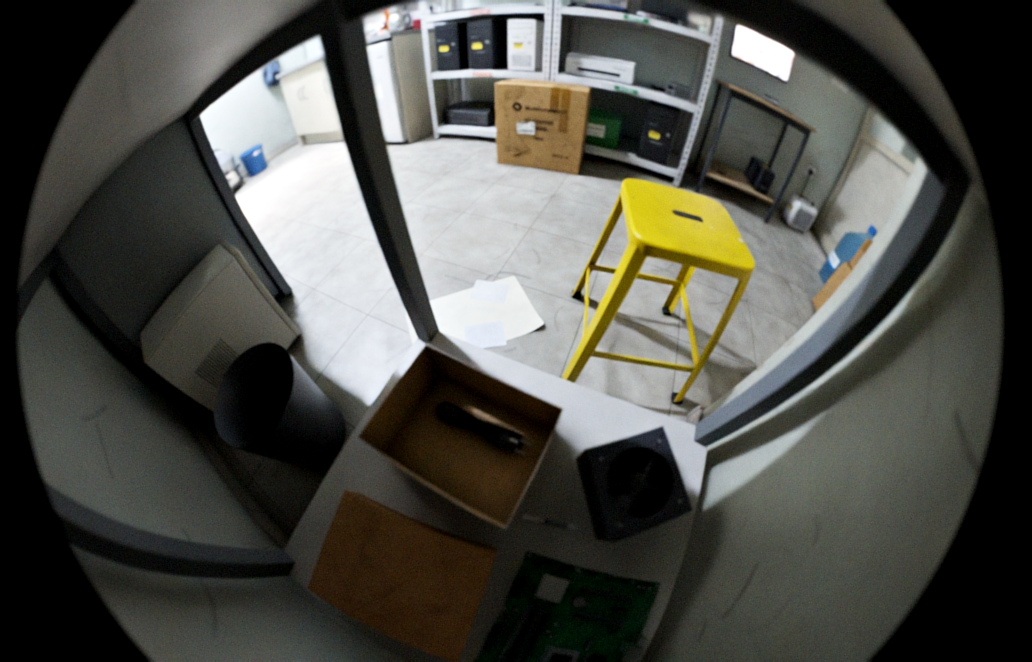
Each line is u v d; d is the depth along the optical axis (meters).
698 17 0.807
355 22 0.174
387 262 0.454
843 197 1.060
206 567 0.147
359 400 0.740
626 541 0.382
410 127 1.866
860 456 0.147
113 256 0.272
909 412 0.091
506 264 1.065
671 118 1.261
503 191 1.407
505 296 0.968
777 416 0.349
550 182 1.476
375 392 0.757
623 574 0.347
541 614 0.306
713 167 1.477
